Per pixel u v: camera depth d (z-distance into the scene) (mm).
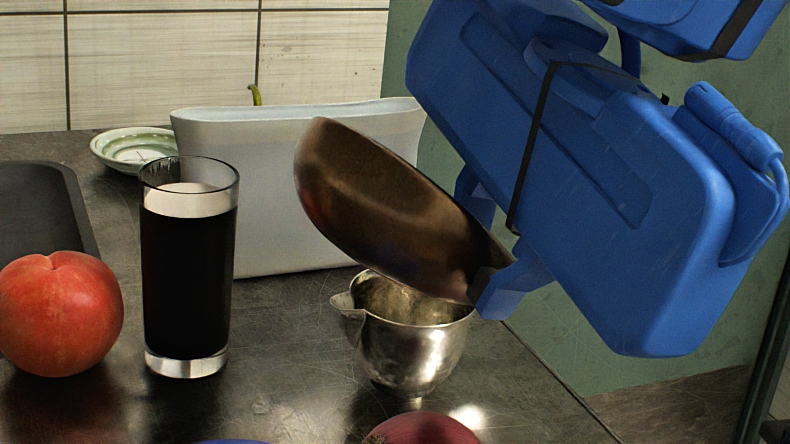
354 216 443
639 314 355
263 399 665
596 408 1767
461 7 457
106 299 645
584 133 392
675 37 357
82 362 643
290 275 820
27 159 973
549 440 656
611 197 377
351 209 443
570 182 391
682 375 1828
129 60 1059
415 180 429
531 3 422
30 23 1001
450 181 1430
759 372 1896
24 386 650
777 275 1819
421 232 431
